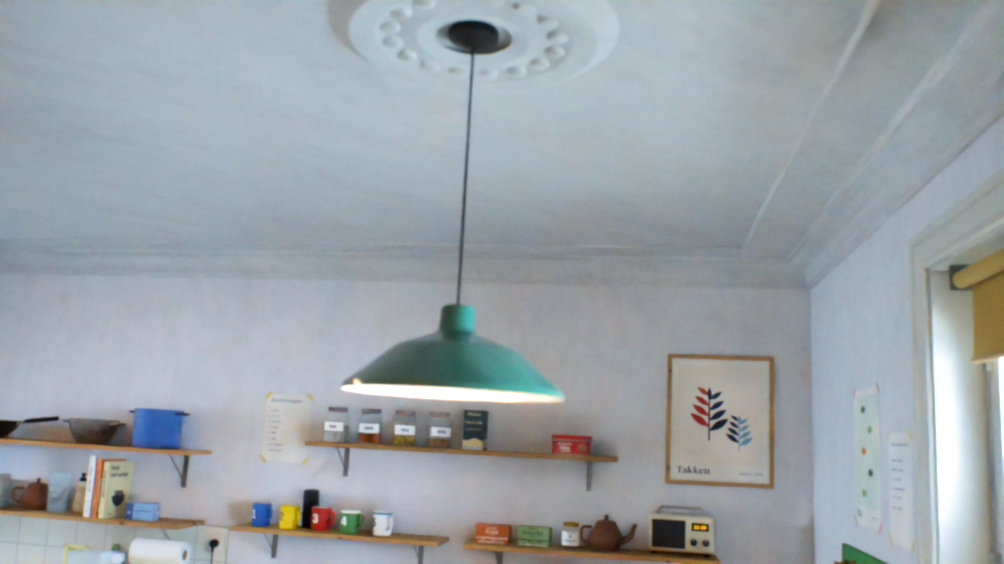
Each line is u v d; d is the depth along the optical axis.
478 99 2.001
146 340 4.015
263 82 1.960
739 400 3.531
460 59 1.753
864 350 2.688
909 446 2.206
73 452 3.973
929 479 2.004
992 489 1.937
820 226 2.901
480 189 2.733
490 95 1.974
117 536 3.856
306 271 3.924
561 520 3.568
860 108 1.934
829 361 3.188
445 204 2.933
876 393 2.532
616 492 3.553
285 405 3.848
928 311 2.068
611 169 2.466
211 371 3.935
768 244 3.269
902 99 1.871
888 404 2.410
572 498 3.577
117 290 4.086
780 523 3.429
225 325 3.964
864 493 2.639
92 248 4.004
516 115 2.089
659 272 3.657
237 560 3.756
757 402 3.518
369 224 3.271
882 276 2.501
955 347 2.036
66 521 3.908
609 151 2.314
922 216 2.147
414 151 2.395
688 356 3.586
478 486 3.648
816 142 2.163
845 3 1.482
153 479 3.886
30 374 4.081
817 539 3.315
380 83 1.936
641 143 2.240
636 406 3.603
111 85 2.016
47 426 4.018
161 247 3.901
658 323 3.651
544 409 3.662
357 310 3.875
